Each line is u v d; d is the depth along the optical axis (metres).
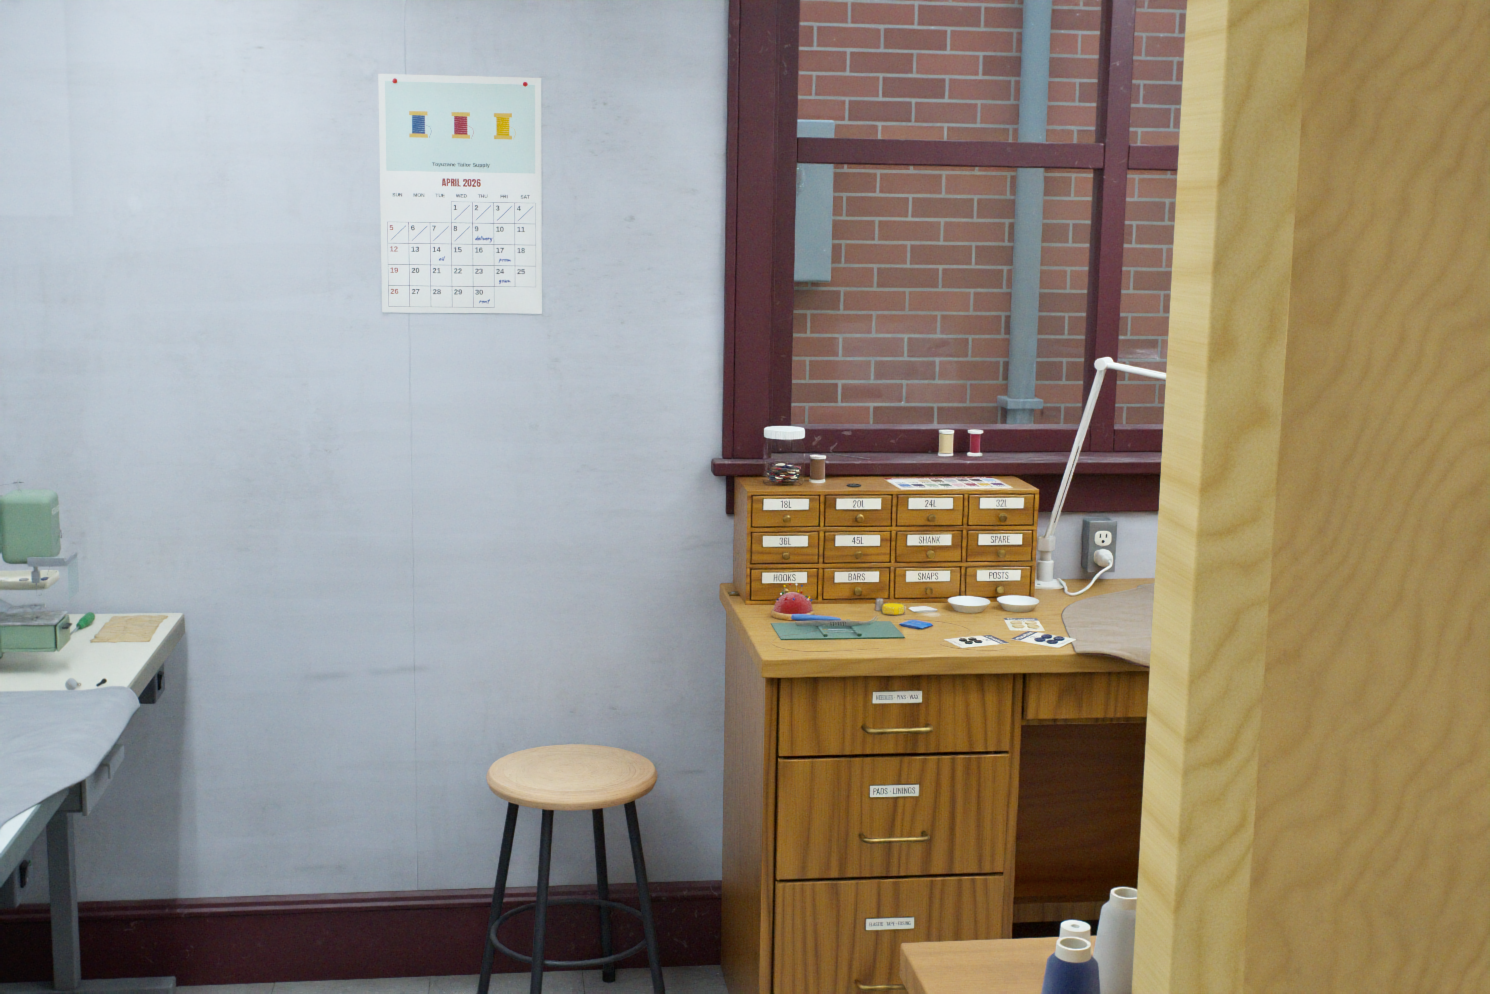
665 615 3.560
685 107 3.400
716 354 3.487
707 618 3.572
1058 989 1.437
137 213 3.301
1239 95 0.942
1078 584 3.601
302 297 3.365
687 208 3.432
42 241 3.288
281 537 3.434
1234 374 0.967
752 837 3.191
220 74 3.280
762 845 3.074
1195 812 1.007
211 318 3.350
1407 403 1.005
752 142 3.415
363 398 3.411
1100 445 3.694
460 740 3.547
